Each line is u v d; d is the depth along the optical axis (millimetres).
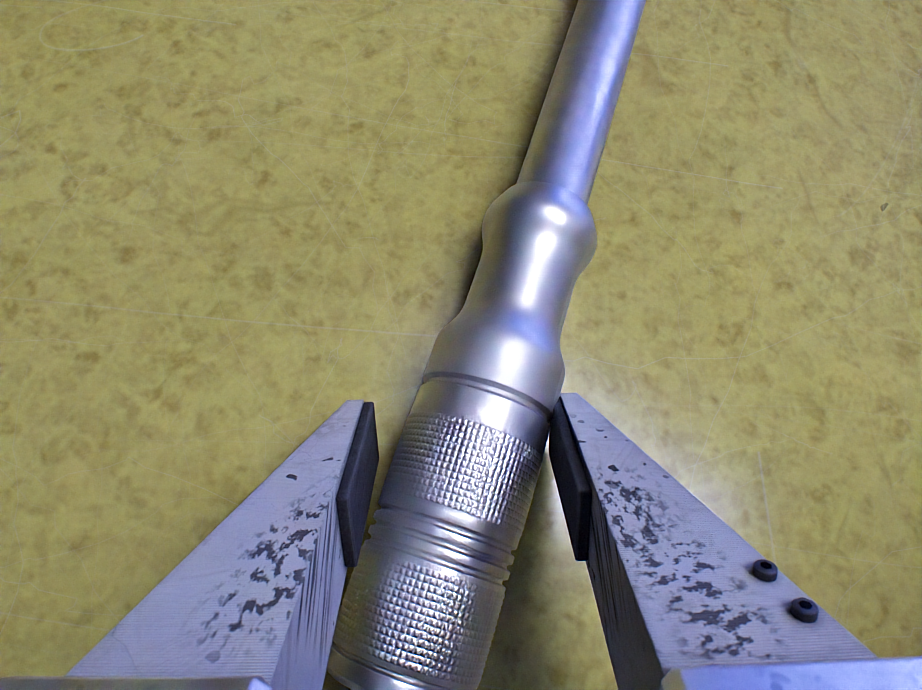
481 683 121
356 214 148
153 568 121
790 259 156
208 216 144
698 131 165
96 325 134
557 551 130
